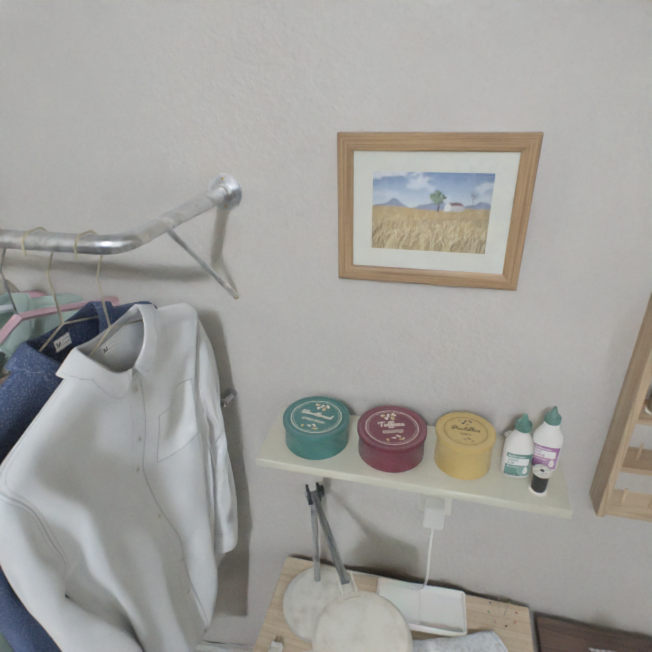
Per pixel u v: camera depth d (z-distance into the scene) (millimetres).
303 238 866
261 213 864
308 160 801
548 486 828
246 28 735
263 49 742
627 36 627
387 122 745
